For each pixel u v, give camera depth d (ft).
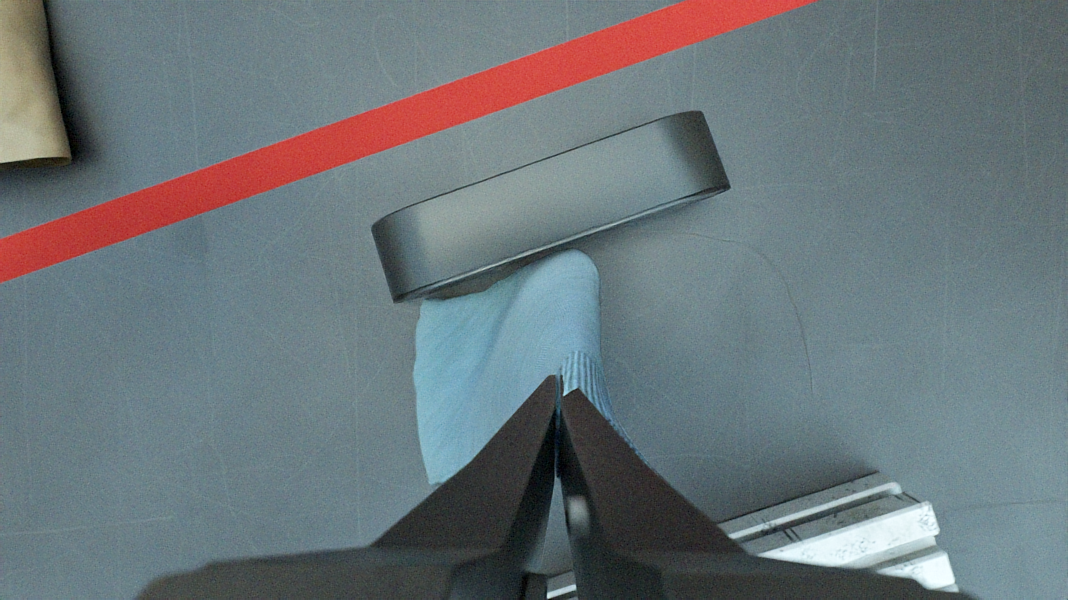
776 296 0.960
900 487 0.973
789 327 0.962
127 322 0.974
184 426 0.982
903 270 0.955
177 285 0.970
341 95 0.951
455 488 0.269
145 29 0.949
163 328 0.974
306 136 0.954
